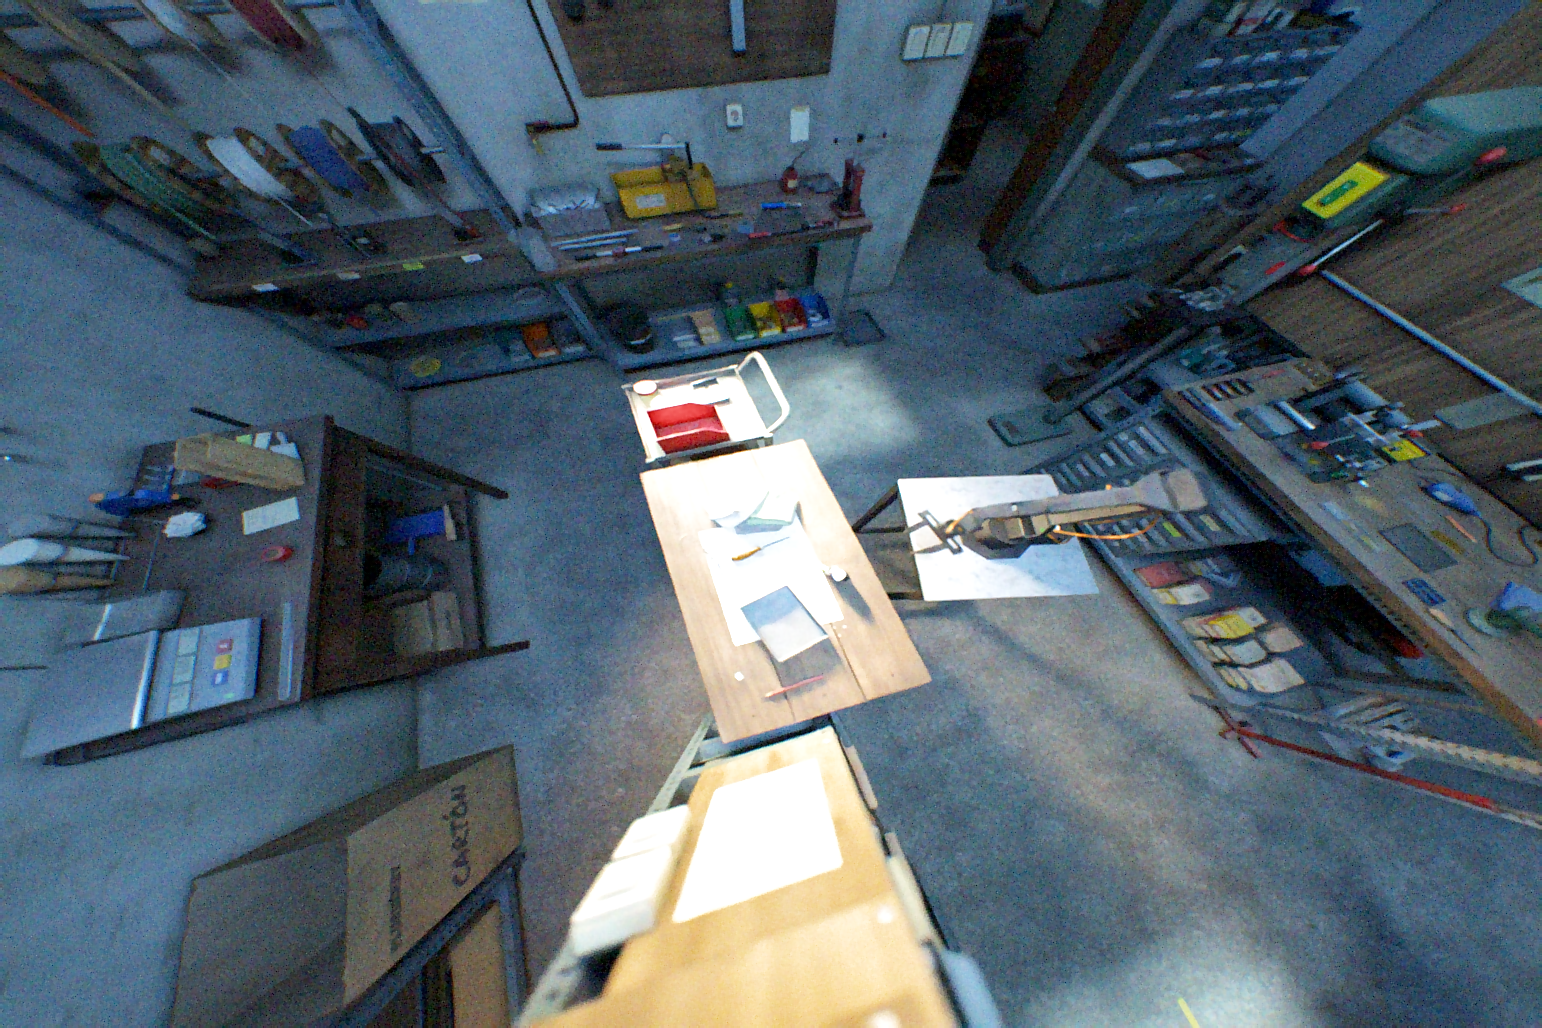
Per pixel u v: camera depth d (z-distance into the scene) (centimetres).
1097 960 130.2
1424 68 189.4
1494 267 96.8
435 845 113.9
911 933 31.5
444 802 120.8
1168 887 138.4
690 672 166.9
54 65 106.1
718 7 125.2
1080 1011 125.2
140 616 93.5
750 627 91.9
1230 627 147.3
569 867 139.1
